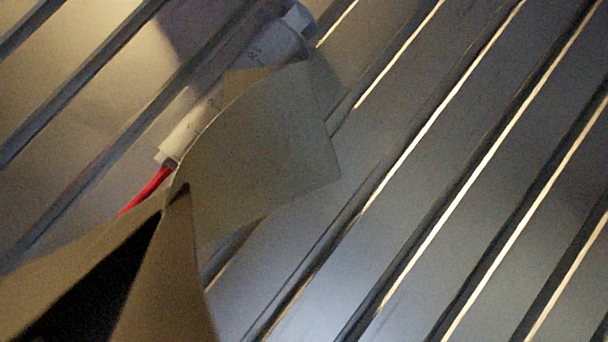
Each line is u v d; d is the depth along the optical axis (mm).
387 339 188
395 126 201
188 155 98
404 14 209
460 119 205
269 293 184
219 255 195
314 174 182
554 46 231
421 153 201
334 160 185
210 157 113
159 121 188
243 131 136
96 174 193
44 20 196
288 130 167
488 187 203
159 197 89
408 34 221
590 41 220
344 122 198
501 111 209
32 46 185
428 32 209
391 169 202
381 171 210
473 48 224
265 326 194
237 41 197
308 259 200
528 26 217
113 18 191
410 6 210
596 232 207
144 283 60
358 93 213
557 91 214
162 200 88
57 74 185
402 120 202
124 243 71
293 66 166
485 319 194
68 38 187
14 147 185
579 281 202
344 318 187
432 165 201
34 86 183
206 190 119
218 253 195
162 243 71
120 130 185
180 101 190
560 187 207
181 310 55
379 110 201
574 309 200
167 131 187
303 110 172
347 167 195
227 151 124
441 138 203
